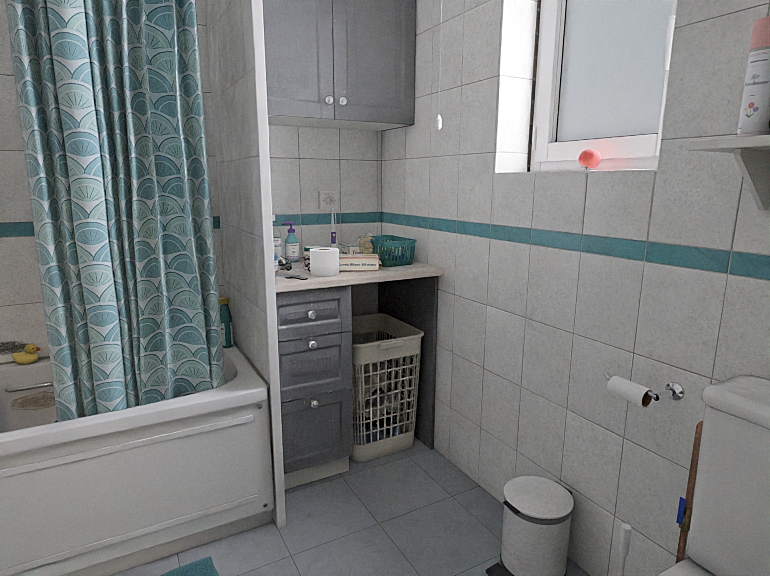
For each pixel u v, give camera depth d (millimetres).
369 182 2449
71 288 1420
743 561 969
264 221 1526
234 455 1643
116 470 1470
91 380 1496
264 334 1649
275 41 1815
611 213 1358
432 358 2192
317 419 1940
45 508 1397
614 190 1343
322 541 1700
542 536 1439
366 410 2116
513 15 1658
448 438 2180
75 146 1311
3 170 1749
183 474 1571
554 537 1442
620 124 1499
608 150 1502
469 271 1931
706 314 1164
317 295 1838
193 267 1557
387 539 1710
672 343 1243
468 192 1889
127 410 1481
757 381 1029
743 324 1096
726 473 977
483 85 1756
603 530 1489
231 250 1982
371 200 2473
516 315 1727
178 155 1509
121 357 1504
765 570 935
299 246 2335
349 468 2134
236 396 1593
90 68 1316
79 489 1431
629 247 1320
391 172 2385
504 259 1751
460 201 1937
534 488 1520
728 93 1077
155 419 1484
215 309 1591
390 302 2482
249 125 1550
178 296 1599
